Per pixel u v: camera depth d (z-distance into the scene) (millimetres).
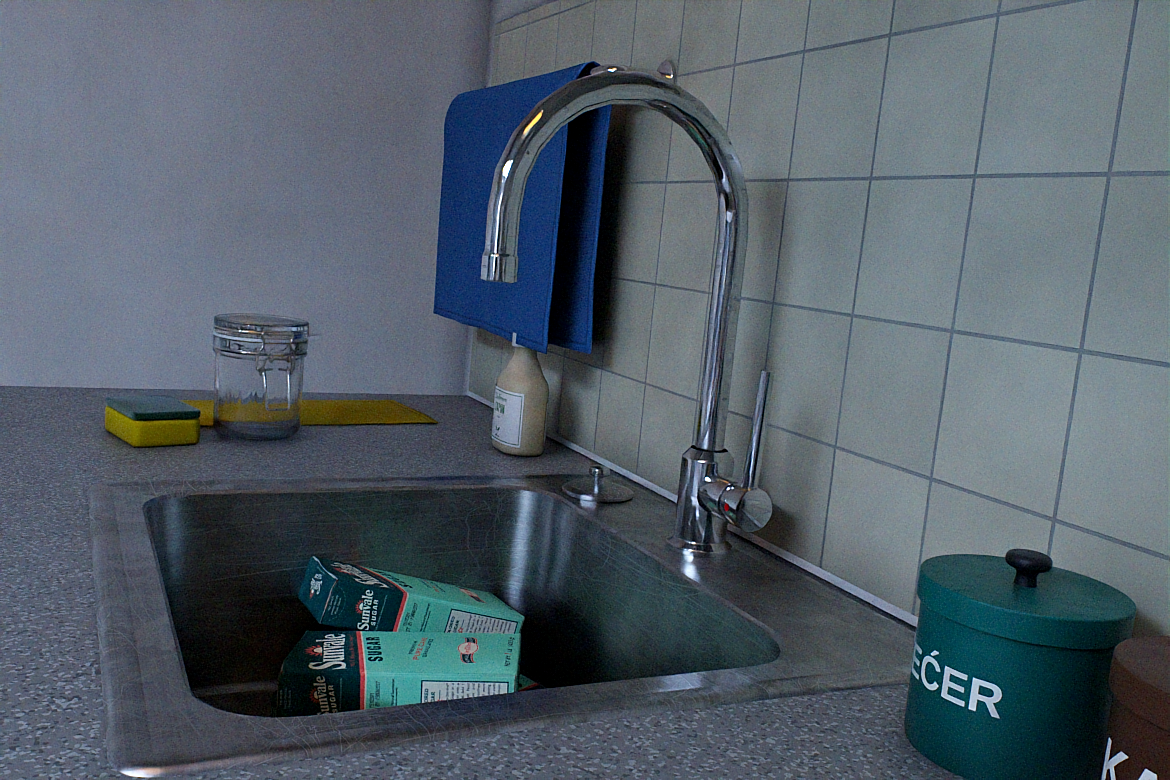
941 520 713
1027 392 653
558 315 1177
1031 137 655
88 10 1316
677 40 1037
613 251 1148
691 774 499
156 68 1358
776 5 893
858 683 619
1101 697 511
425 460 1102
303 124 1444
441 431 1265
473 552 1011
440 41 1504
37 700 513
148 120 1364
